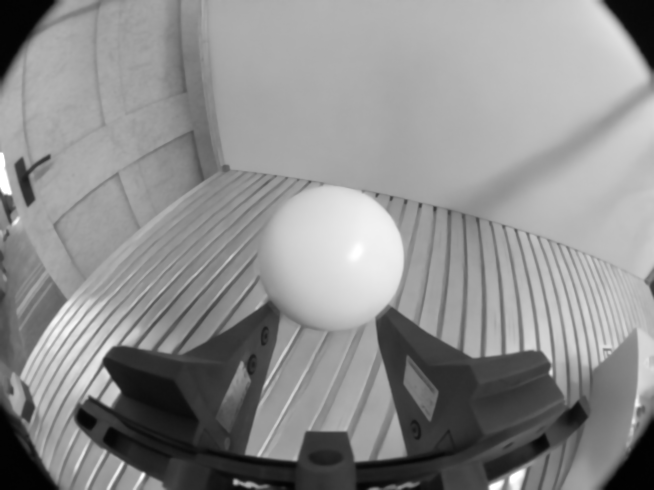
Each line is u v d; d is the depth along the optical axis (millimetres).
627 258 329
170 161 887
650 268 263
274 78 504
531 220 461
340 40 402
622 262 346
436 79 387
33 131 254
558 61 229
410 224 500
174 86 761
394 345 93
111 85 482
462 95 385
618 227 321
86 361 238
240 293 370
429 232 480
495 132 397
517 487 119
